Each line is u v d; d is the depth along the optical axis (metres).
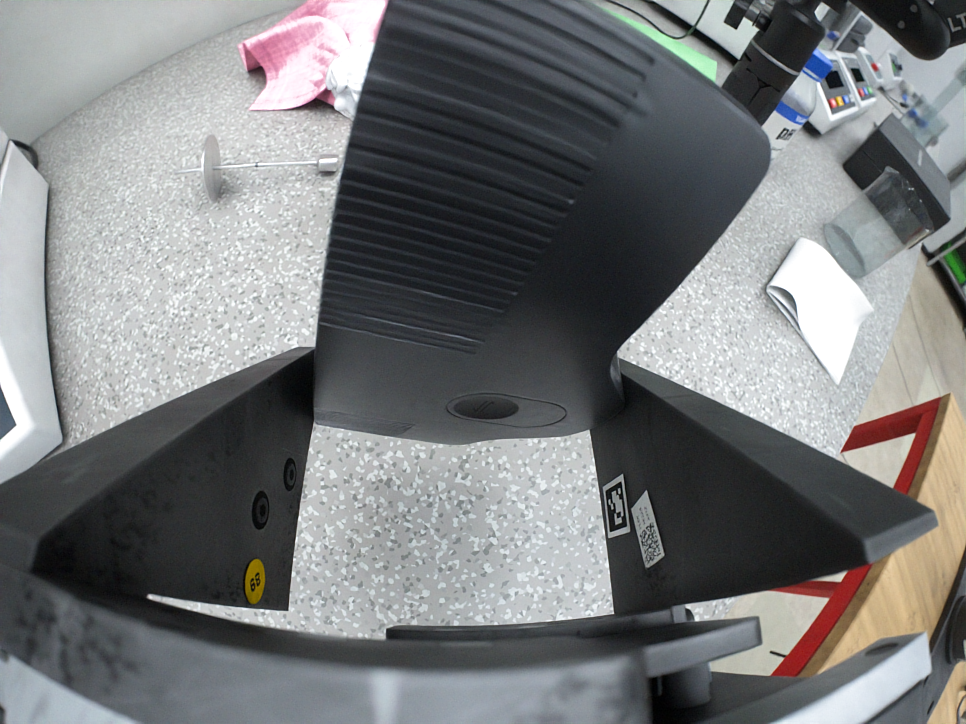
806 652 0.183
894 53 0.626
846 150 0.391
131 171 0.240
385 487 0.187
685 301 0.243
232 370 0.197
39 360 0.164
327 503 0.181
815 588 0.527
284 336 0.207
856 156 0.336
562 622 0.069
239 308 0.210
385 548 0.177
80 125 0.260
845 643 0.164
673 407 0.069
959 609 0.156
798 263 0.254
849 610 0.183
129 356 0.192
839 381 0.239
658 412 0.075
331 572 0.170
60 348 0.186
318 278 0.221
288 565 0.085
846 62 0.405
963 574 0.175
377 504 0.184
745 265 0.264
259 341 0.205
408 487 0.188
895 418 0.329
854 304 0.251
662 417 0.073
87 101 0.276
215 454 0.058
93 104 0.273
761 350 0.239
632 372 0.094
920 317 1.623
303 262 0.224
